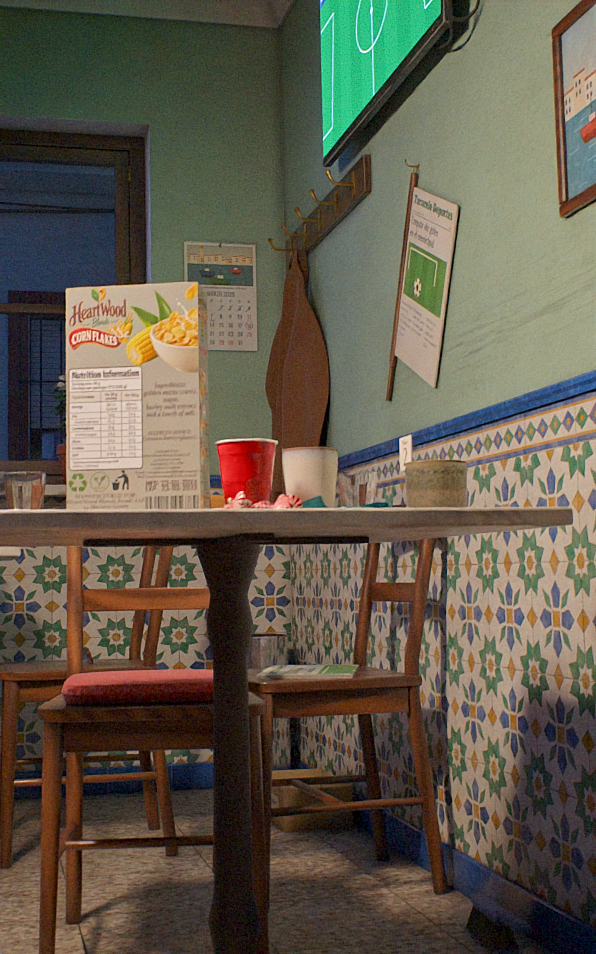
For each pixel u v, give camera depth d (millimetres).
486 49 2500
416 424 2894
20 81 4024
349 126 3185
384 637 3120
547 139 2228
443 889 2590
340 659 3500
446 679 2704
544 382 2237
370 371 3238
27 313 4097
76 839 2410
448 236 2671
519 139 2344
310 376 3639
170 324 1668
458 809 2636
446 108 2714
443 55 2733
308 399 3637
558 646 2180
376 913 2452
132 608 2491
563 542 2163
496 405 2414
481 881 2488
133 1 4100
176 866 2880
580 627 2100
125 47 4111
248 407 4084
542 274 2246
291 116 4076
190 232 4099
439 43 2757
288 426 3668
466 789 2589
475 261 2551
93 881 2751
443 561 2725
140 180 4202
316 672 2648
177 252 4083
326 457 1939
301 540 1741
